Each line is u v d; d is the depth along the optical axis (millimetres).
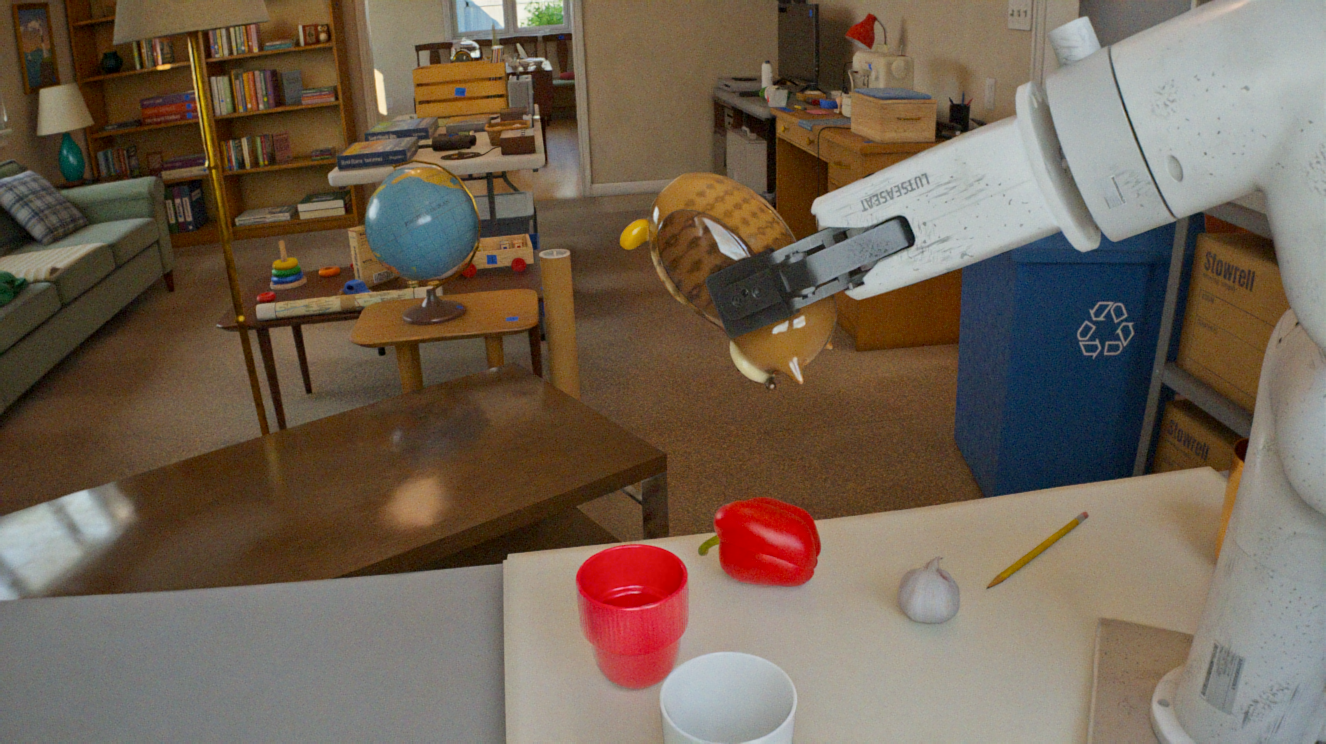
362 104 5528
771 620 723
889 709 622
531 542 1921
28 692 658
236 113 5123
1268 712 487
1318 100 263
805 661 675
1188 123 292
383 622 758
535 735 613
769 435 2702
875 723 610
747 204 443
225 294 4335
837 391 2975
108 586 1303
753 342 445
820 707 629
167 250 4325
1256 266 1527
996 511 855
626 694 650
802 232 4276
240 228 5399
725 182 450
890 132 2992
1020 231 338
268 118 5443
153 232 4116
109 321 4051
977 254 350
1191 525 809
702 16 5617
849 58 4612
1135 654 631
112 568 1350
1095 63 320
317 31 5235
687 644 700
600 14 5525
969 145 337
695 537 840
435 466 1651
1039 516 843
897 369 3127
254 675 692
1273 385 432
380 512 1505
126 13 1837
